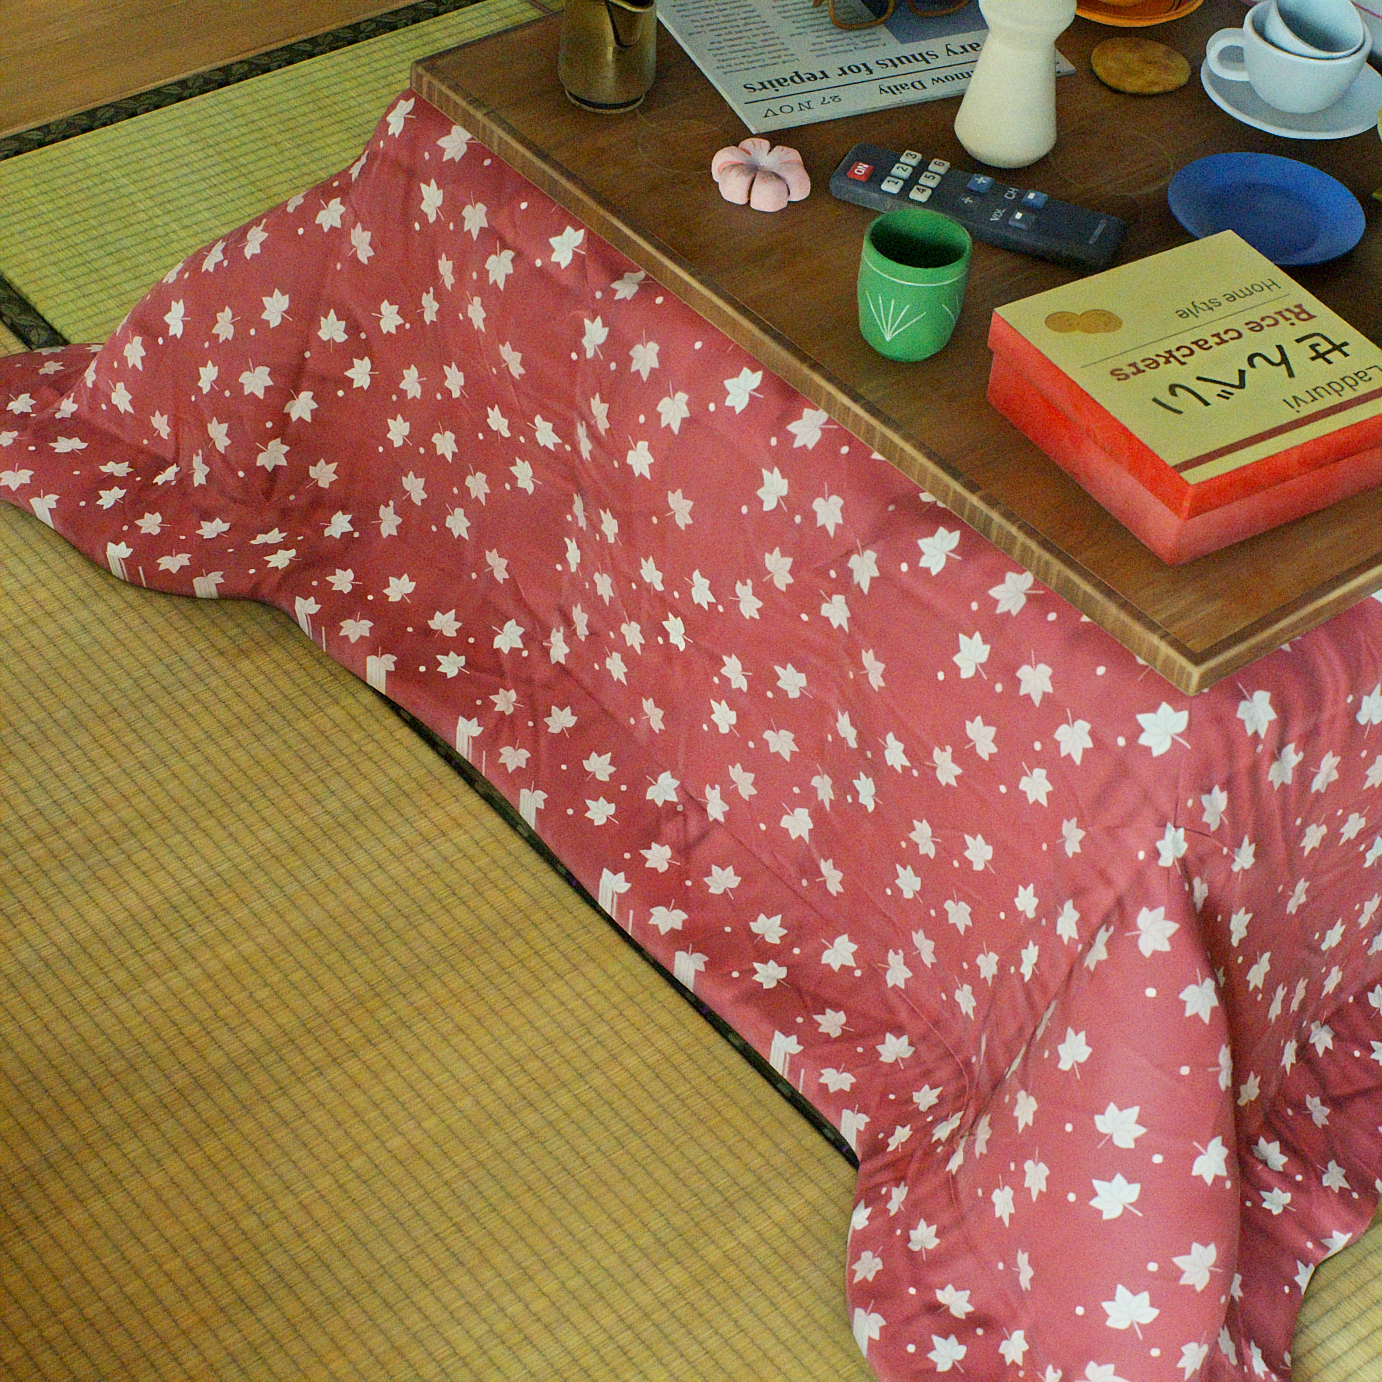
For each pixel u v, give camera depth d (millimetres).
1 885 2178
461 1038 2108
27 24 3011
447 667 2330
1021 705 1900
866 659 1999
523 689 2310
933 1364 1900
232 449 2379
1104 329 1940
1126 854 1851
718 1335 1946
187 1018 2102
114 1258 1952
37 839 2213
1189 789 1826
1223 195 2182
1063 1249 1866
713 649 2130
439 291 2269
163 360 2412
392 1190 2008
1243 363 1925
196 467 2419
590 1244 1989
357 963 2150
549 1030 2120
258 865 2212
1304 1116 2054
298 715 2329
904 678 1970
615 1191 2022
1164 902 1828
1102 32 2345
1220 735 1831
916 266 2027
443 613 2359
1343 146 2253
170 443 2451
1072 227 2112
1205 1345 1860
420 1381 1903
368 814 2258
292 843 2230
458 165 2210
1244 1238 1972
